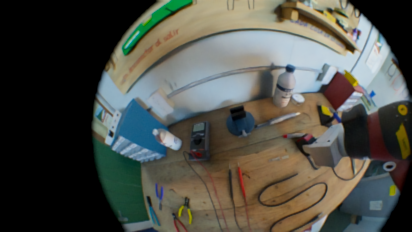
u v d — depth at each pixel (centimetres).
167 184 23.8
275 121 34.0
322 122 35.2
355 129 8.8
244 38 17.4
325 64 27.7
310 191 24.2
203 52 17.7
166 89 21.8
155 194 20.1
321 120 35.6
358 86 25.3
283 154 30.5
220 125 35.3
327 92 41.7
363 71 26.0
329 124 34.8
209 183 26.1
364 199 29.1
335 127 18.1
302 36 16.9
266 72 31.1
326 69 28.8
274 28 13.6
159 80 17.2
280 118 34.3
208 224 19.0
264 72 30.9
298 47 21.5
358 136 8.2
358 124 8.0
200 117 37.2
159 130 20.6
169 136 24.4
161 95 20.2
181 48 13.2
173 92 23.6
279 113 37.7
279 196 24.5
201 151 27.8
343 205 61.9
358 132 8.2
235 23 11.2
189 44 13.4
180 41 10.0
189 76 22.7
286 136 31.8
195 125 32.0
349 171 25.1
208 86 29.6
